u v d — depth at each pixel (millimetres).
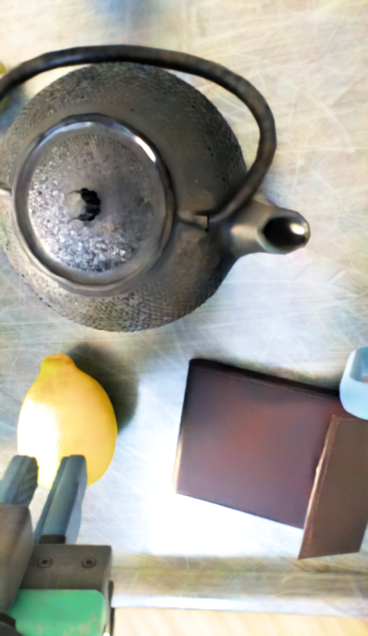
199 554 319
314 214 266
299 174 264
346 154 257
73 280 215
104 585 171
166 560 325
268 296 279
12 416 329
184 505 315
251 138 266
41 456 269
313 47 251
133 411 310
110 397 312
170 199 199
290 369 284
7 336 319
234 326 286
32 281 229
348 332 274
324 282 271
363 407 193
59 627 156
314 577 299
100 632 159
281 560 307
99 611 162
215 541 315
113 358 306
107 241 206
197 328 291
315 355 280
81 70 217
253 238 202
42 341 314
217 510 310
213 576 312
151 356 301
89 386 284
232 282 282
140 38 268
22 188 213
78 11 272
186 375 298
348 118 254
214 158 207
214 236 212
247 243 207
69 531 211
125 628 457
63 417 270
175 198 203
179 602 303
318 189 263
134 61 230
